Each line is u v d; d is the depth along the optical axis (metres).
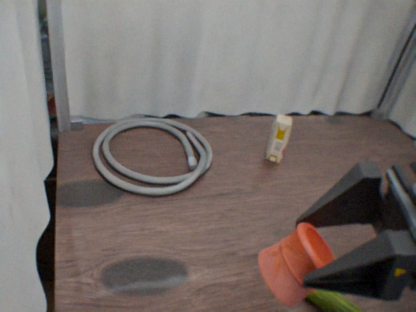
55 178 1.113
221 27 0.766
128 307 0.475
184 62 0.805
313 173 0.713
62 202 0.642
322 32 0.776
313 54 0.820
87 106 0.861
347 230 0.579
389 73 0.893
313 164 0.739
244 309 0.467
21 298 0.369
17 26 0.398
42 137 0.650
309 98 0.895
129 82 0.824
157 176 0.702
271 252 0.328
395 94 0.868
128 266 0.531
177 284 0.505
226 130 0.844
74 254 0.548
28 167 0.495
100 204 0.638
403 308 0.443
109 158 0.726
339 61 0.836
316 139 0.824
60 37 0.683
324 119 0.910
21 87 0.435
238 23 0.749
